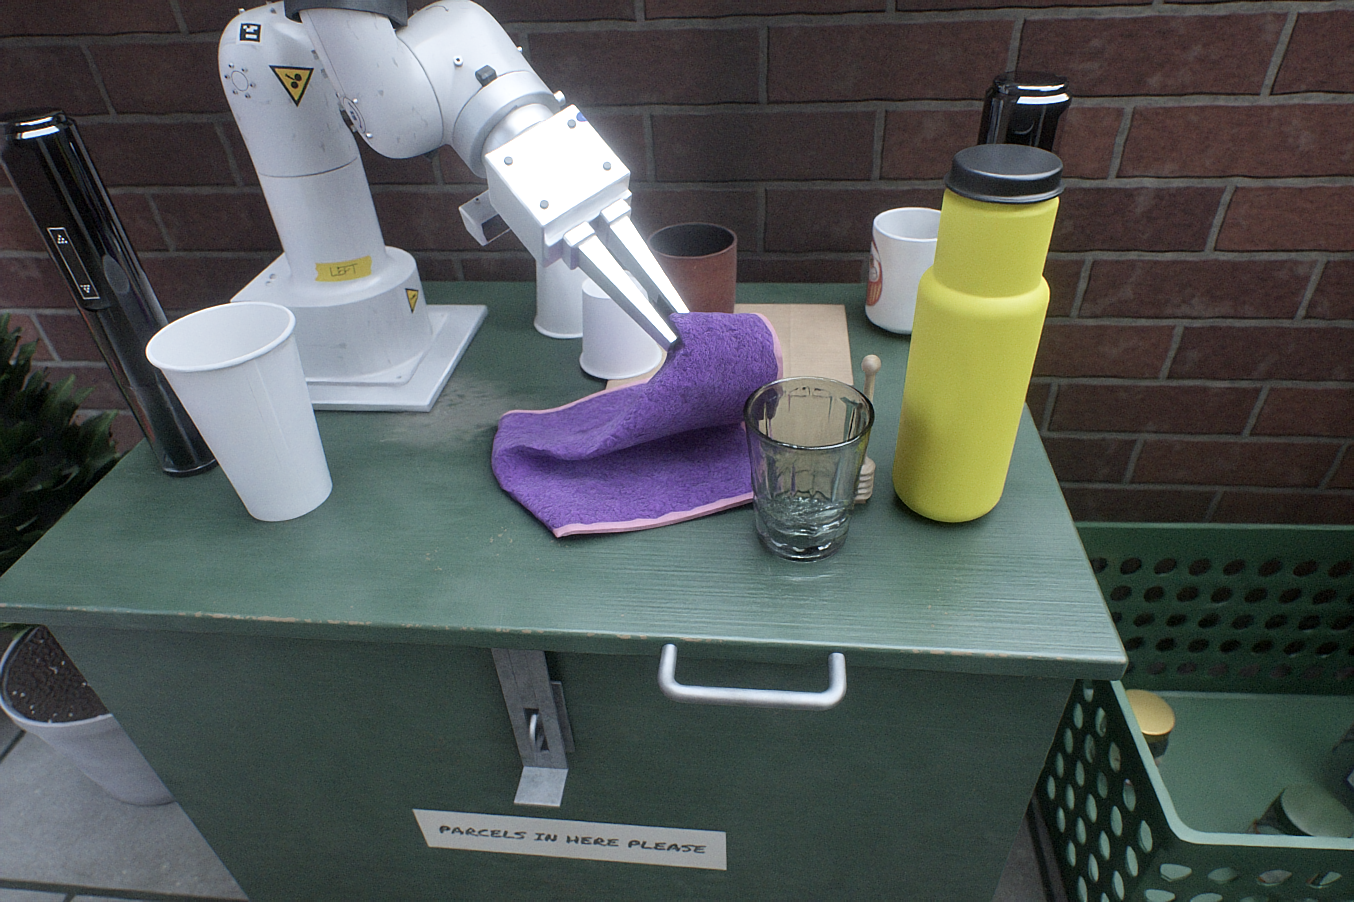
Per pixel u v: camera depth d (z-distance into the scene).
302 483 0.600
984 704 0.545
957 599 0.521
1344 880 0.709
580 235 0.556
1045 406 0.979
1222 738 1.083
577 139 0.561
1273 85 0.755
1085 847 0.882
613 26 0.780
